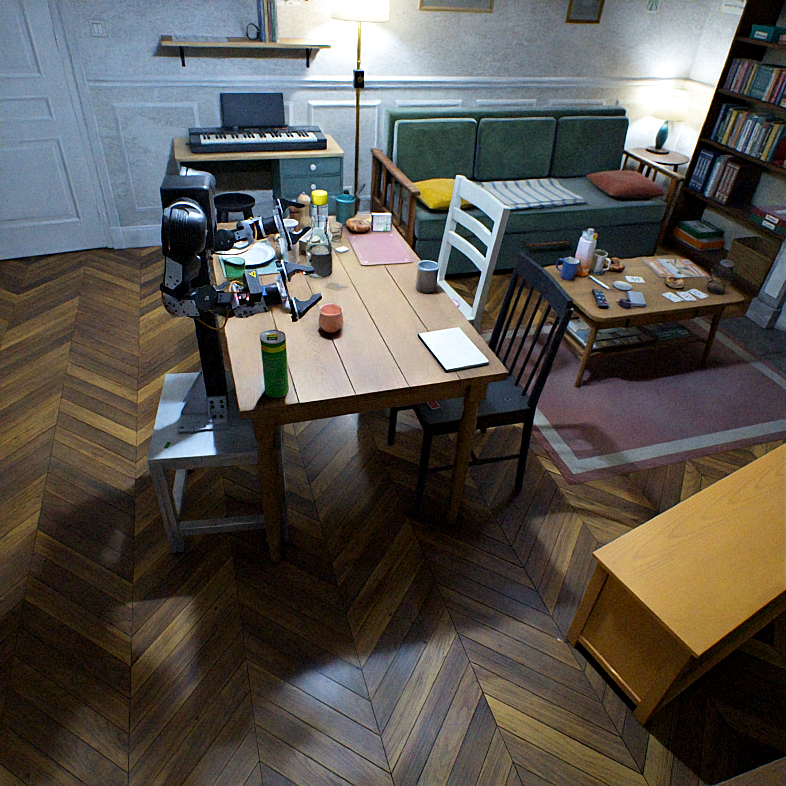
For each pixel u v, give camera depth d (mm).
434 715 1723
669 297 2954
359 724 1691
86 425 2608
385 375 1757
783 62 3797
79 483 2341
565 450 2656
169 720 1669
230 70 3606
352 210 2617
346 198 2651
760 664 1907
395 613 1974
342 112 3941
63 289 3531
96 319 3292
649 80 4459
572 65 4232
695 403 2994
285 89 3760
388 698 1753
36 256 3845
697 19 4312
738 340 3525
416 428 2723
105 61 3391
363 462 2528
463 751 1651
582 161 4286
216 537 2174
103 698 1705
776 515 1834
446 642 1904
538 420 2812
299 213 2458
